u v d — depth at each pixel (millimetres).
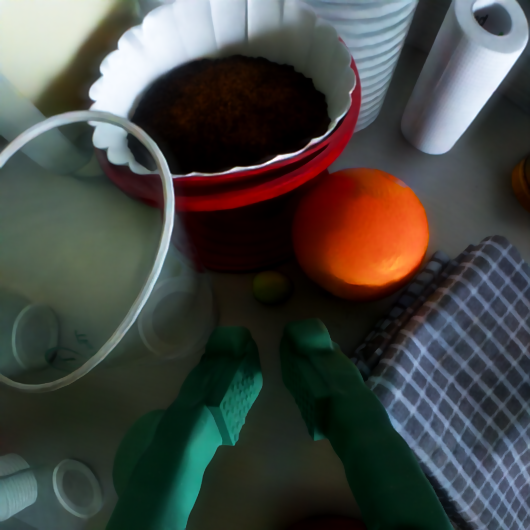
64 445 203
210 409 81
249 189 68
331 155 60
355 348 165
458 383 117
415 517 58
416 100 65
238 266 140
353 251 91
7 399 185
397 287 110
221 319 161
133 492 69
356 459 70
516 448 120
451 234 122
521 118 67
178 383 181
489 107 69
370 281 104
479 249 89
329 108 55
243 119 55
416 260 94
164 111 52
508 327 99
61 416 192
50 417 192
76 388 182
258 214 122
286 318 160
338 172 75
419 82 56
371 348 123
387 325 139
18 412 190
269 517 222
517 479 129
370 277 102
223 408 82
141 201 71
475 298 97
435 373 115
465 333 105
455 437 120
